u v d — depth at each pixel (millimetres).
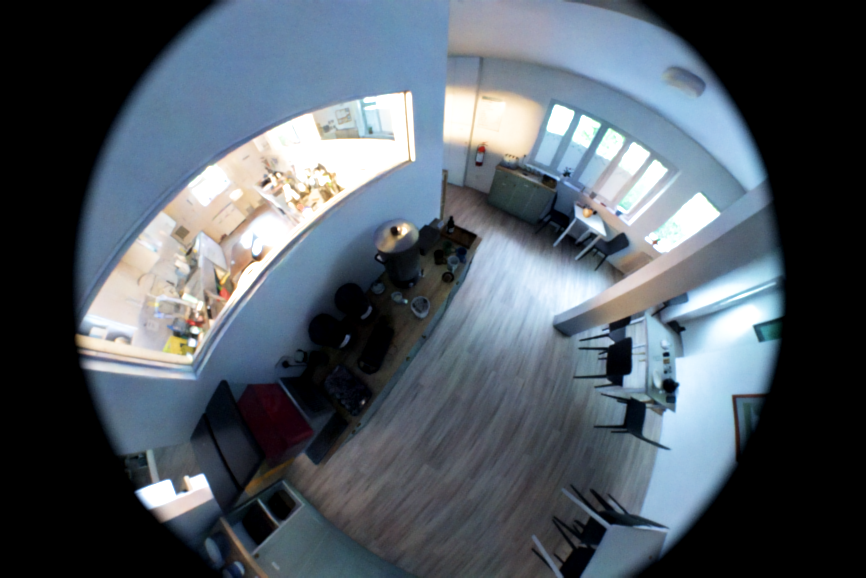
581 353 1602
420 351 1728
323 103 278
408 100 497
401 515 816
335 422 657
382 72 320
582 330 1497
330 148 1285
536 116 1497
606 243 1998
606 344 1612
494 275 2183
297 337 684
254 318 433
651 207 1187
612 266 2300
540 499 797
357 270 900
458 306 1976
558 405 1338
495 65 1149
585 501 542
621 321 1111
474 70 1276
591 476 796
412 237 750
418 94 495
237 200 2936
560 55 502
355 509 812
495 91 1486
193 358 263
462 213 2817
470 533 676
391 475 1064
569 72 754
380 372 843
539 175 2140
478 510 829
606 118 921
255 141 2039
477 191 3221
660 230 2365
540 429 1234
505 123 1844
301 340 718
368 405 750
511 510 782
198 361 255
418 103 534
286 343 626
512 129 1866
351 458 1129
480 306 1971
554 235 2620
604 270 2247
